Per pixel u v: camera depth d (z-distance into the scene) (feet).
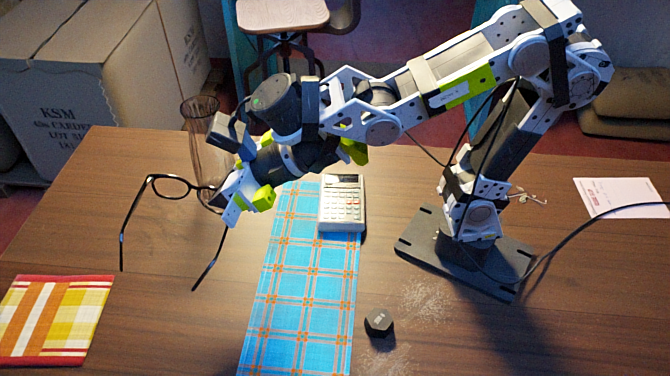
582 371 2.347
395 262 2.792
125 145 3.514
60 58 5.470
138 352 2.436
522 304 2.599
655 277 2.706
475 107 7.972
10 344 2.459
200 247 2.880
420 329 2.506
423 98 1.876
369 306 2.600
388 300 2.623
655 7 7.607
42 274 2.760
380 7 11.265
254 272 2.755
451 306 2.595
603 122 7.853
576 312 2.563
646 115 7.538
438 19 10.847
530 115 2.024
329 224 2.883
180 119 7.642
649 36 7.943
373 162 3.366
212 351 2.435
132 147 3.498
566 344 2.442
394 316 2.558
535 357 2.397
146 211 3.078
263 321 2.532
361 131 1.953
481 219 2.428
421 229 2.910
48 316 2.567
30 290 2.675
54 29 5.913
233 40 6.825
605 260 2.787
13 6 6.884
